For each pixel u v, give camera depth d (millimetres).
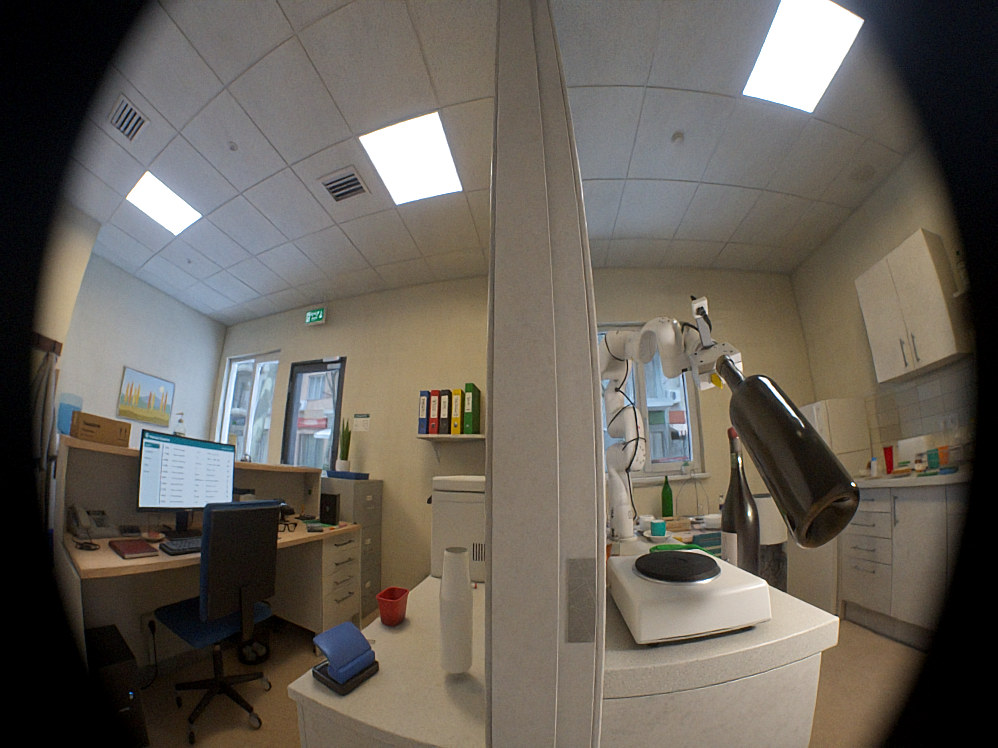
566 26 1019
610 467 1083
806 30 695
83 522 524
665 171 1692
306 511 2169
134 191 1263
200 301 2877
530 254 363
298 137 1411
